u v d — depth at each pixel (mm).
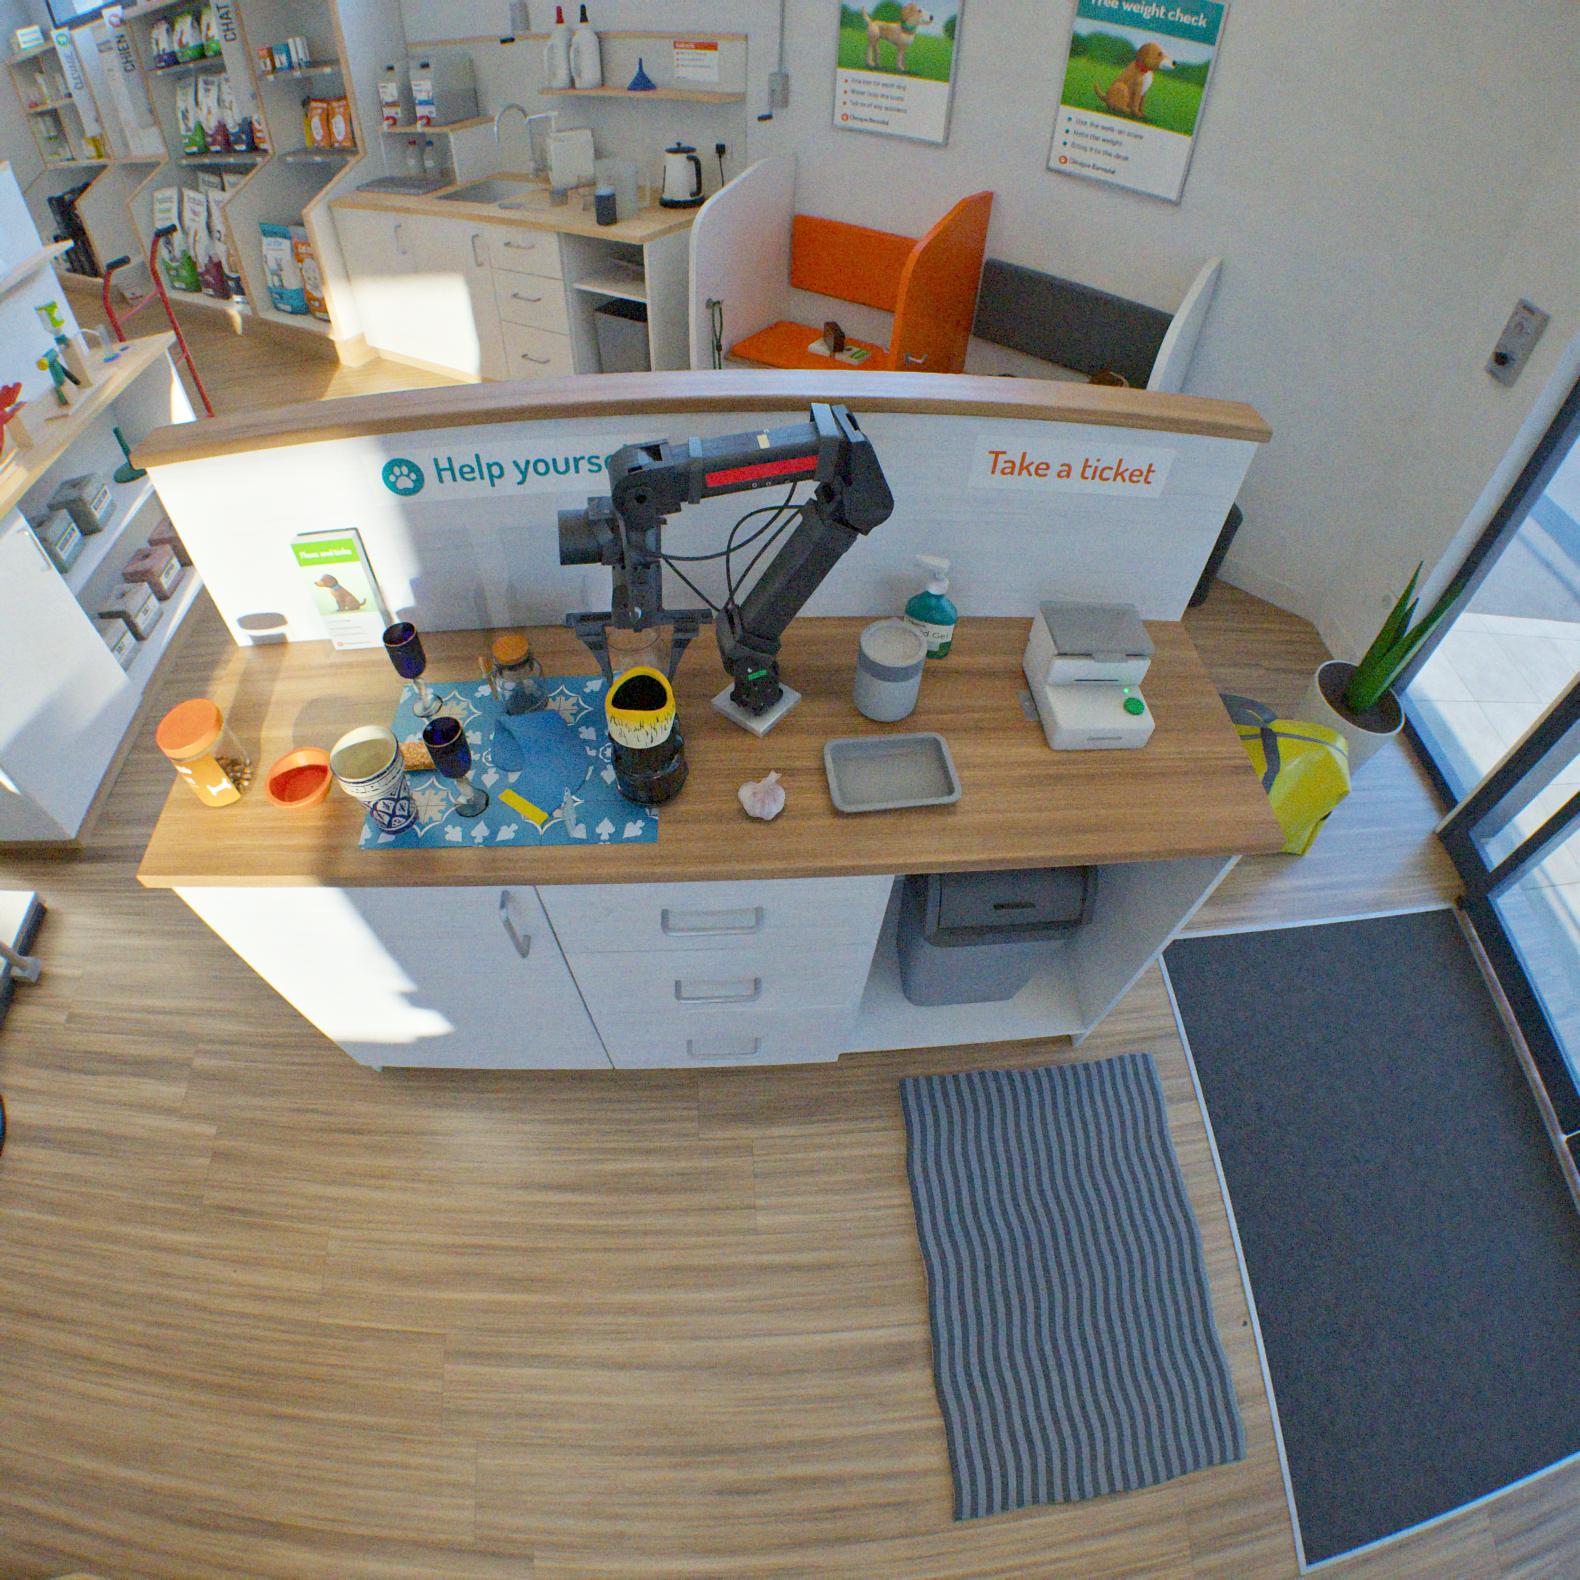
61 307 2002
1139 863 1478
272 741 1124
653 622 869
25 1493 1050
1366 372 2108
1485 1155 1590
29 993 1734
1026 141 2211
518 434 1017
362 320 3712
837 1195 1600
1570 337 1508
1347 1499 1166
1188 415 1034
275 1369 1300
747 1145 1660
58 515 1943
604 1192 1585
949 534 1193
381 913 1112
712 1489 1242
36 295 1881
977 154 2324
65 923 1868
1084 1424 1306
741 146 2708
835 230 2739
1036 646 1183
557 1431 1291
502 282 3048
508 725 1120
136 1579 1001
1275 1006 1856
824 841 1049
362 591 1155
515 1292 1449
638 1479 1247
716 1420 1322
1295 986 1888
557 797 1072
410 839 1028
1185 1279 1472
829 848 1043
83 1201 1444
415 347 3639
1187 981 1900
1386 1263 1459
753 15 2309
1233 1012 1848
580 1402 1328
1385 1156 1610
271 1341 1332
